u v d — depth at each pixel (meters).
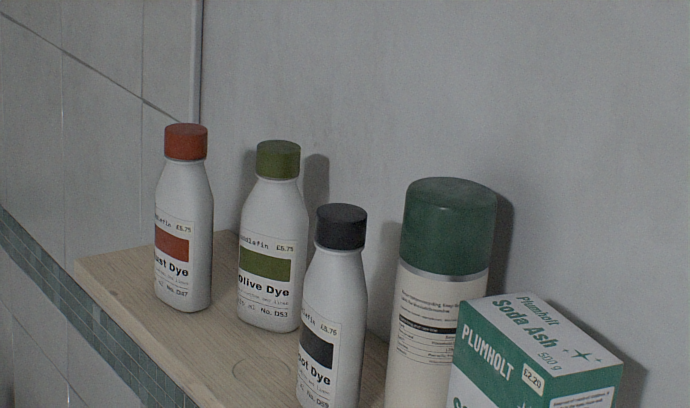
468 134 0.805
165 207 0.930
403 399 0.770
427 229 0.720
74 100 1.421
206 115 1.142
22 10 1.536
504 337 0.639
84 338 1.532
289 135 1.012
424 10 0.825
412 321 0.747
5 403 1.927
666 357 0.682
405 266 0.744
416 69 0.844
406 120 0.864
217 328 0.931
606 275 0.713
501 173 0.782
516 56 0.751
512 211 0.779
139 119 1.259
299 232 0.899
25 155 1.619
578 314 0.740
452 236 0.717
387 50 0.870
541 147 0.745
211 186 1.157
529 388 0.616
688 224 0.652
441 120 0.828
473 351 0.671
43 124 1.533
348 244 0.756
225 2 1.073
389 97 0.877
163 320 0.936
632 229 0.689
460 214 0.711
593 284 0.724
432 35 0.822
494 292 0.808
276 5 0.996
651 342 0.690
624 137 0.683
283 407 0.821
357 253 0.764
